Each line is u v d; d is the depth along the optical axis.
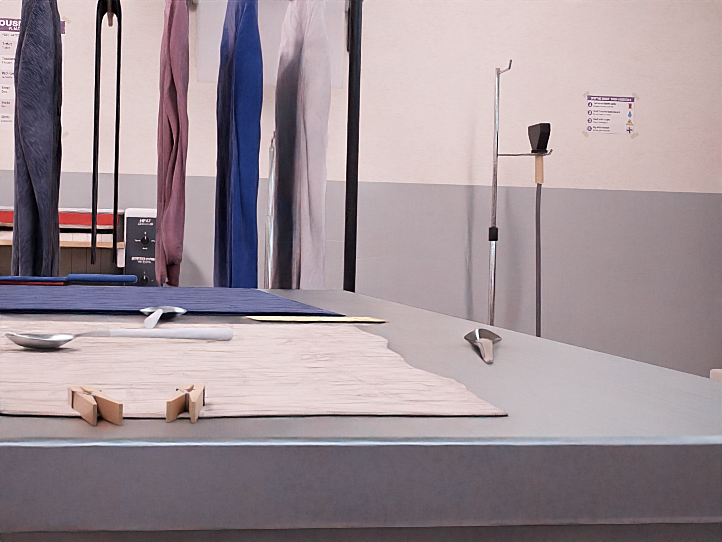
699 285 5.431
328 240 5.152
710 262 5.437
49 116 2.335
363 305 1.762
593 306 5.352
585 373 0.889
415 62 5.195
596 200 5.342
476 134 5.246
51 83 2.338
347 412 0.644
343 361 0.918
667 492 0.599
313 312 1.473
